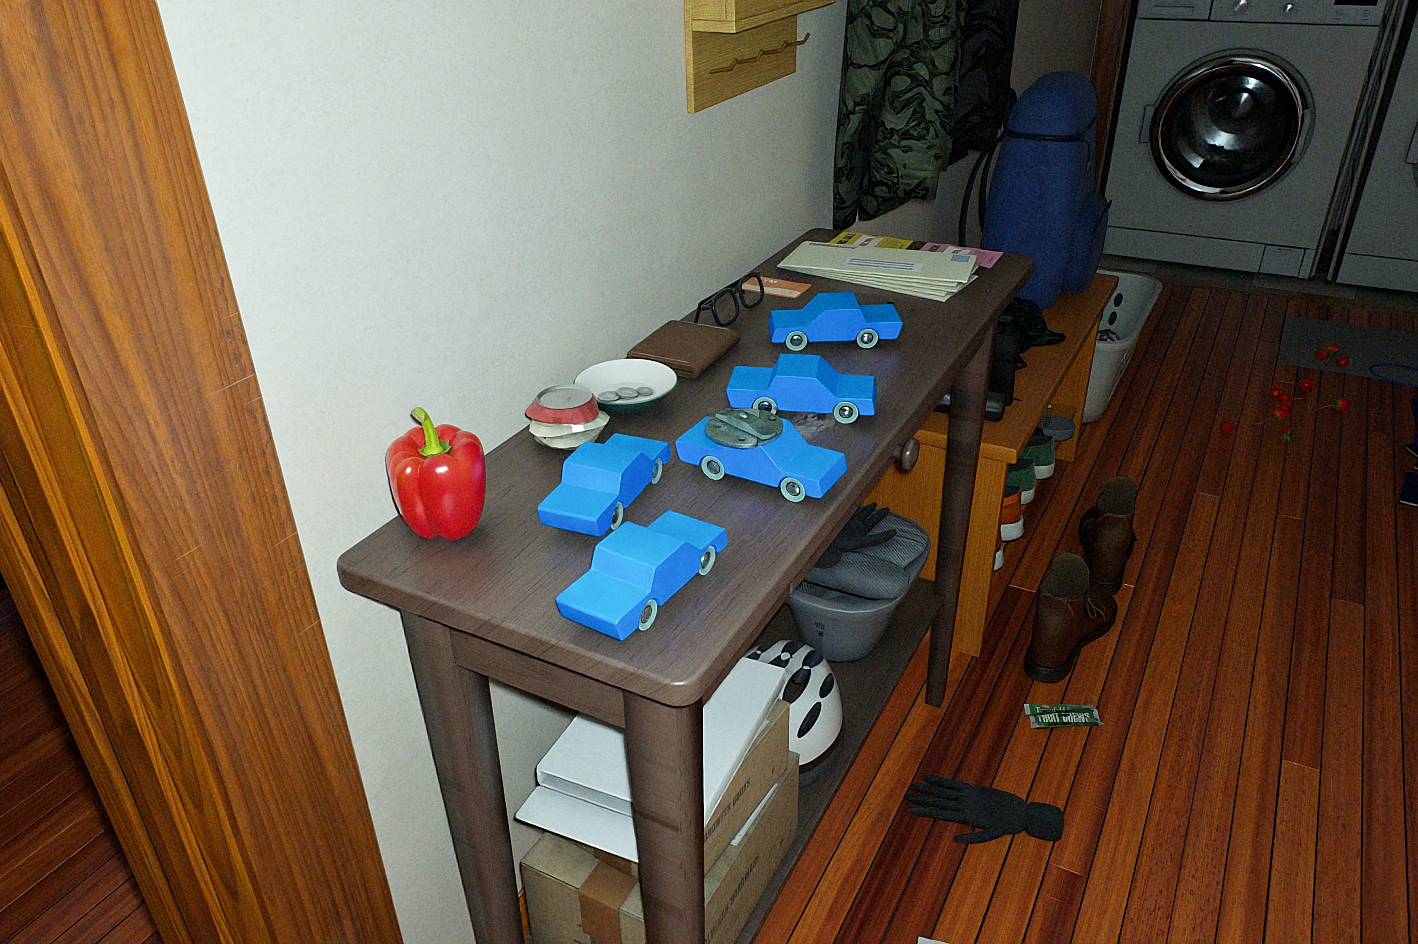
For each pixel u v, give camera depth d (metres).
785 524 0.899
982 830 1.616
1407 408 2.775
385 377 0.908
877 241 1.544
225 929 0.955
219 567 0.775
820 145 1.626
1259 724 1.798
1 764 1.791
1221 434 2.678
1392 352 3.075
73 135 0.615
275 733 0.862
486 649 0.887
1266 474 2.504
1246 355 3.084
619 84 1.117
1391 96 3.233
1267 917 1.478
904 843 1.598
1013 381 1.804
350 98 0.808
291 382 0.819
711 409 1.090
